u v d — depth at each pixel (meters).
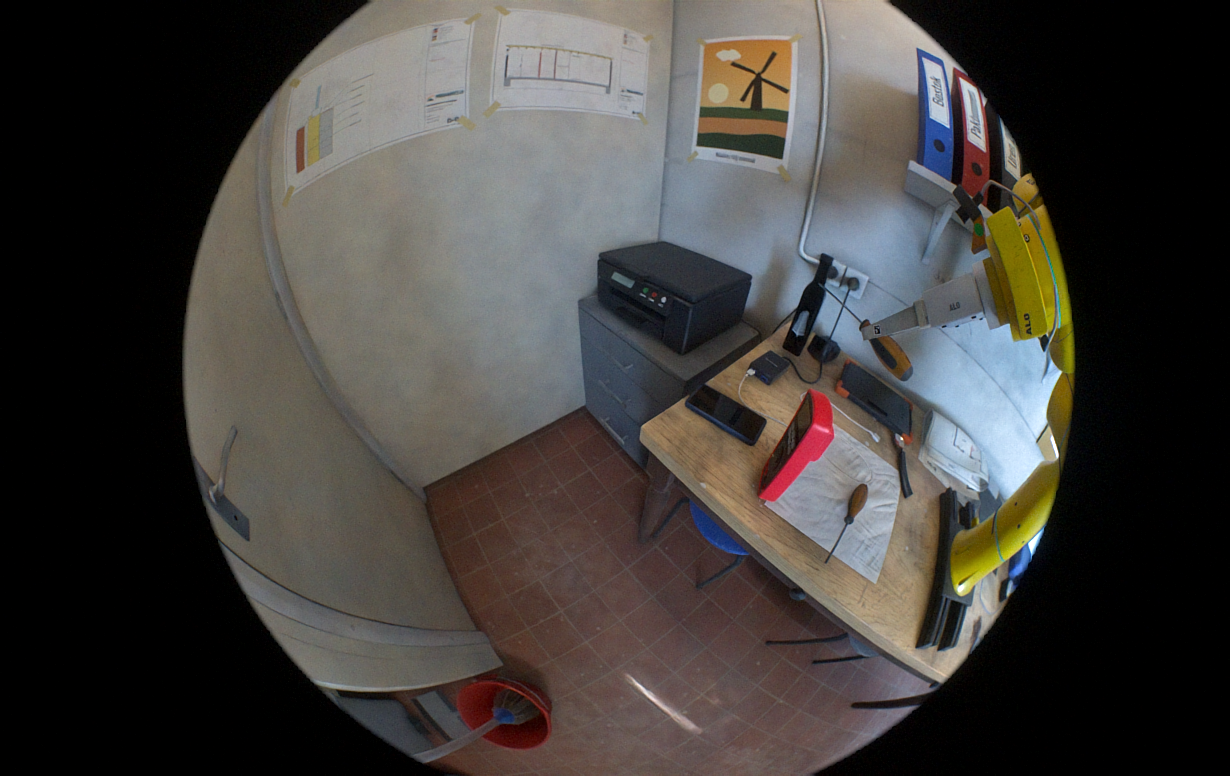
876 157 0.380
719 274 0.816
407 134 0.382
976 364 0.321
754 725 0.269
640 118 0.775
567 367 1.281
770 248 0.806
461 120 0.458
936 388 0.464
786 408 0.528
